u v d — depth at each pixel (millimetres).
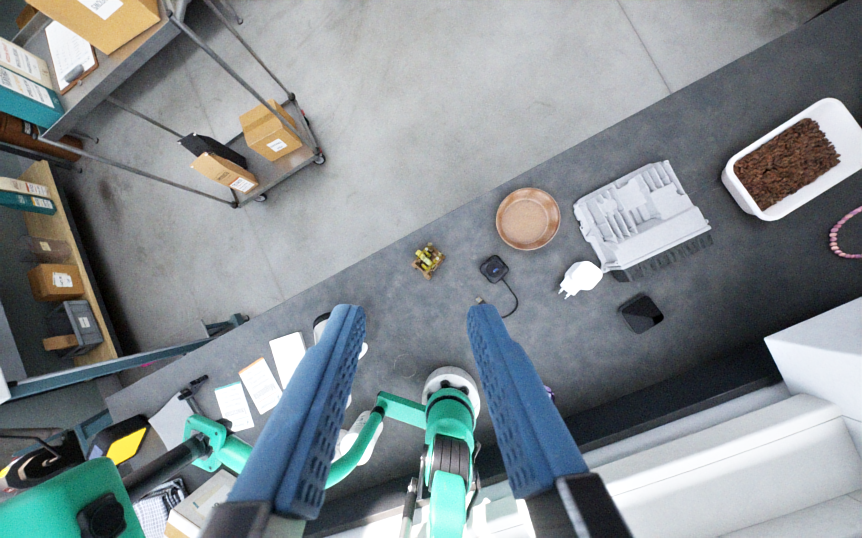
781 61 402
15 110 660
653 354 445
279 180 1406
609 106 1249
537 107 1308
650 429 378
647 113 439
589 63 1260
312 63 1518
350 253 1501
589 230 452
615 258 422
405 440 528
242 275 1633
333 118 1502
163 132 1721
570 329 469
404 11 1416
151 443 648
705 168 425
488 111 1350
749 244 416
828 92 391
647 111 439
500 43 1331
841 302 395
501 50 1331
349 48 1476
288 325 569
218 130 1642
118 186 1802
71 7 584
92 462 146
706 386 386
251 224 1613
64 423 1513
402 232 1445
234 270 1643
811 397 294
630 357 452
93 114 1834
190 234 1698
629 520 314
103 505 136
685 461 302
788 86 401
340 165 1501
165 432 613
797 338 296
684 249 399
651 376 447
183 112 1689
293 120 1382
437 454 290
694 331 433
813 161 386
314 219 1537
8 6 1341
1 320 1229
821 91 393
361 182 1480
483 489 423
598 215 433
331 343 62
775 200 399
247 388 589
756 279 416
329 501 559
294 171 1394
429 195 1414
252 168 1442
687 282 434
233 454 245
